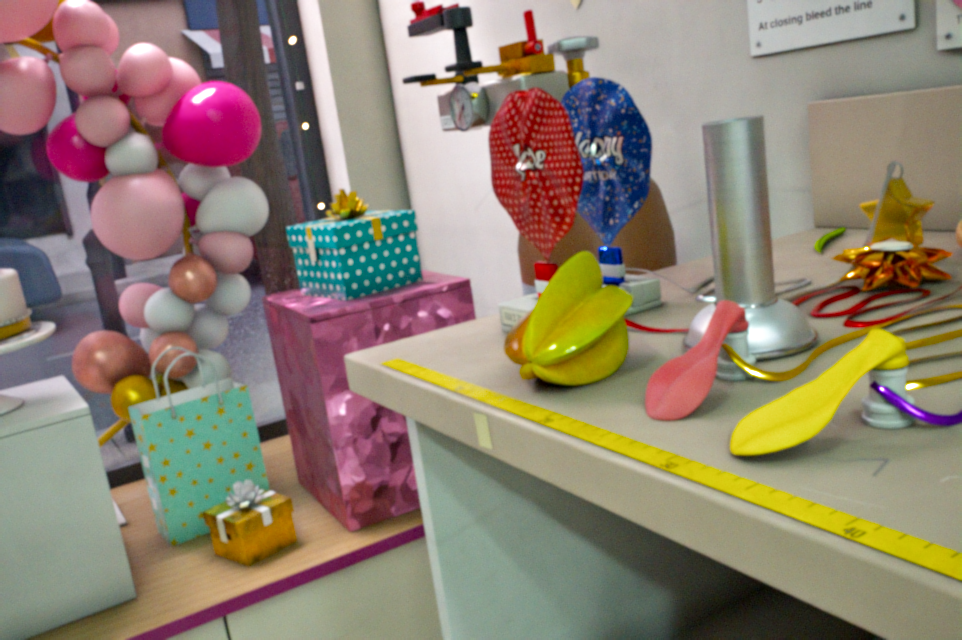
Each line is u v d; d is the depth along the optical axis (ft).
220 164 5.211
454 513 2.542
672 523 1.345
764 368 1.782
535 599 2.736
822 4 3.145
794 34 3.272
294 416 5.163
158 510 4.883
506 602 2.679
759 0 3.368
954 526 1.084
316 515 4.949
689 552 3.066
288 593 4.356
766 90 3.456
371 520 4.723
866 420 1.425
